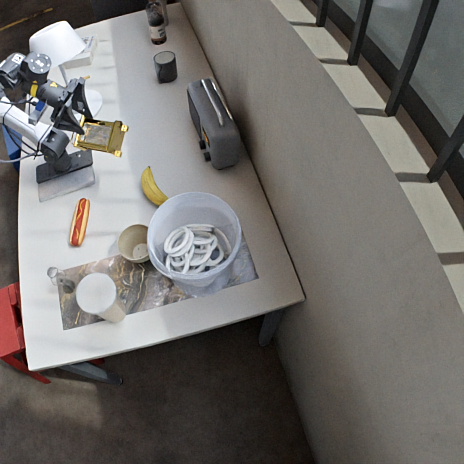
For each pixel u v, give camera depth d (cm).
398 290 46.5
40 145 97.0
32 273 96.1
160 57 126.1
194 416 144.2
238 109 110.9
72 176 109.0
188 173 110.2
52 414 142.6
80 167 109.5
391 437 55.7
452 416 36.3
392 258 46.5
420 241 39.0
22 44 278.1
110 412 144.4
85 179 108.2
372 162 45.5
